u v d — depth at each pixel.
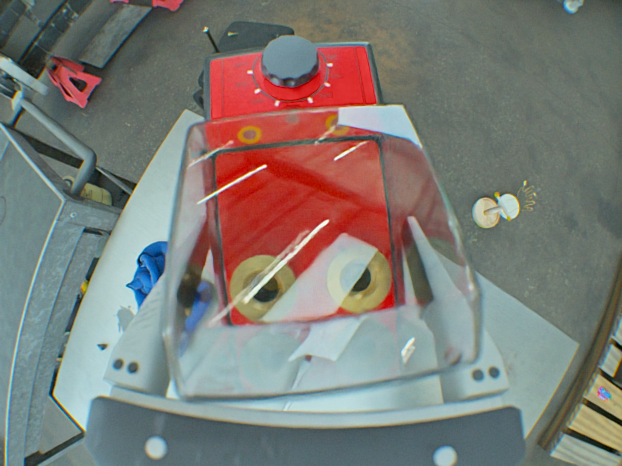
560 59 1.275
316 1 1.449
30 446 0.452
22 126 1.609
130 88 1.496
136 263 0.446
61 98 1.576
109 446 0.057
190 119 0.467
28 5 0.784
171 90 1.457
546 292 1.155
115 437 0.059
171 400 0.077
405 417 0.074
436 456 0.057
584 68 1.252
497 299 0.389
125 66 1.529
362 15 1.409
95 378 0.431
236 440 0.063
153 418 0.065
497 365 0.077
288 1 1.467
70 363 0.440
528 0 1.343
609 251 1.127
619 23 1.254
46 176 0.394
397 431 0.063
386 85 1.343
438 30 1.360
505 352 0.377
